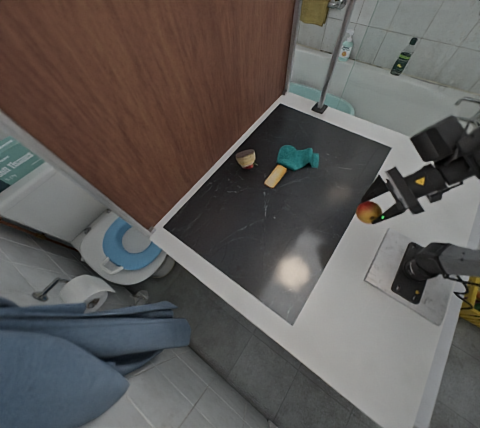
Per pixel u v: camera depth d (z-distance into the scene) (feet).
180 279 4.707
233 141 3.093
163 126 1.943
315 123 3.246
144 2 1.335
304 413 3.578
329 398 3.647
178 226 2.581
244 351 4.027
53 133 1.300
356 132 3.118
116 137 1.636
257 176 2.854
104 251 3.326
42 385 0.939
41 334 1.006
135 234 3.606
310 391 3.704
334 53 2.662
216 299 4.475
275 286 2.203
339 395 3.658
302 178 2.798
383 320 2.012
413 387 1.779
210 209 2.663
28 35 1.022
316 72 5.531
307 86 5.711
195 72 1.924
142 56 1.489
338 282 2.189
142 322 1.992
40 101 1.178
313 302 2.116
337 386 1.809
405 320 2.002
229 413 2.854
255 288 2.205
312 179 2.782
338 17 4.625
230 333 4.176
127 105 1.579
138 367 2.166
